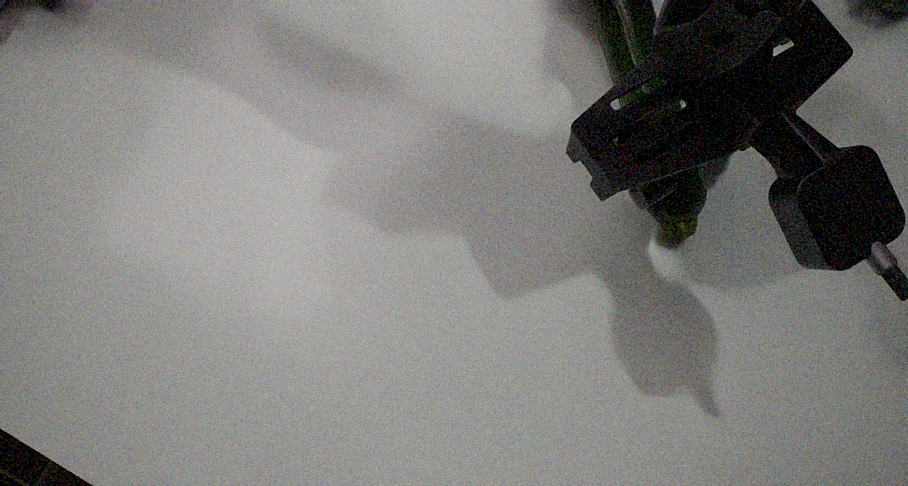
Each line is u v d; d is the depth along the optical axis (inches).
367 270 24.77
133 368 24.22
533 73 25.67
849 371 24.75
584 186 25.26
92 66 25.35
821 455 24.41
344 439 24.12
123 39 25.48
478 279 24.82
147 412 24.07
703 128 20.34
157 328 24.39
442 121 25.40
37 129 25.05
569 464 24.19
